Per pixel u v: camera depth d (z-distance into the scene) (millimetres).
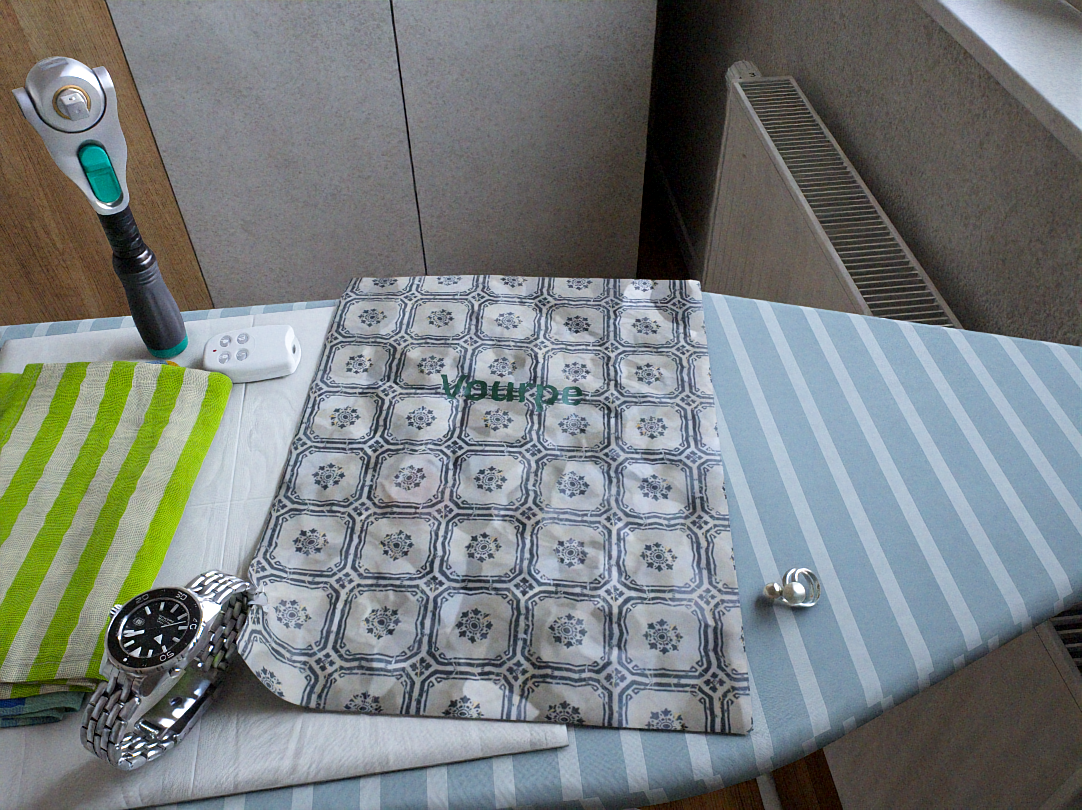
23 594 456
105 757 373
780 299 1170
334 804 394
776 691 427
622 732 414
